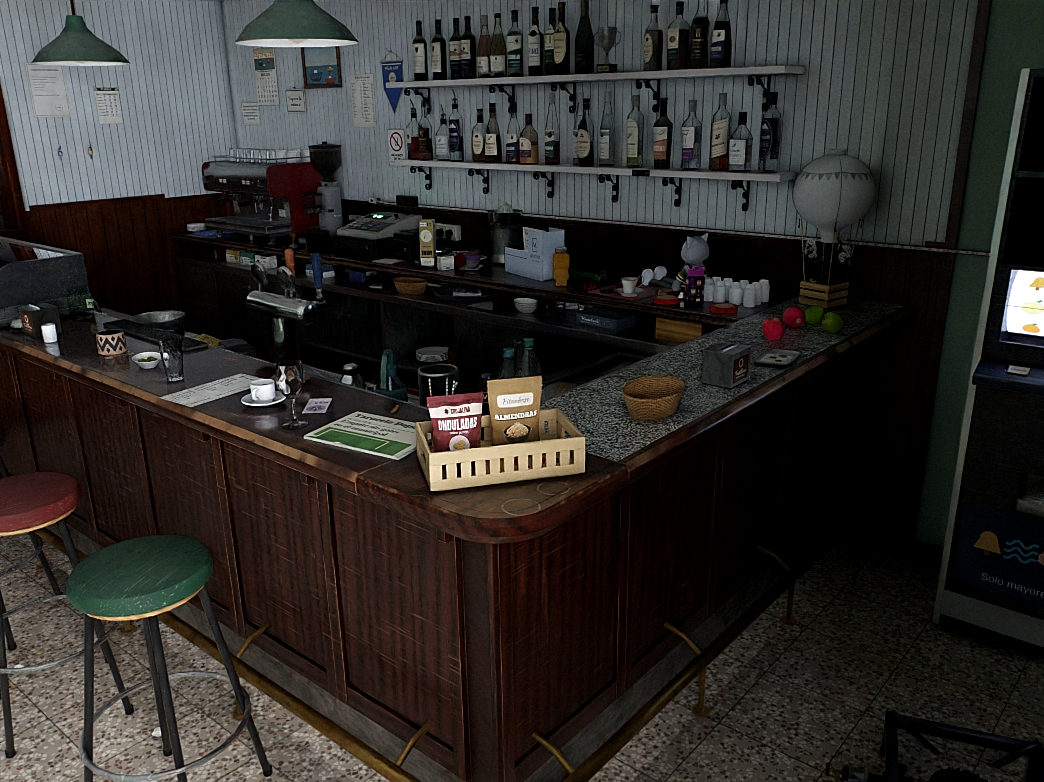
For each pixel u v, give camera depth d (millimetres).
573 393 2431
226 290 5549
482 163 4426
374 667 2459
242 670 2643
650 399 2168
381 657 2422
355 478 1925
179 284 5925
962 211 3192
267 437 2144
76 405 3387
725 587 3063
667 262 4030
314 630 2626
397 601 2302
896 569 3549
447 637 2182
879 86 3267
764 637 3114
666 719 2708
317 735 2664
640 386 2335
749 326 3122
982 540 2968
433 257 4363
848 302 3466
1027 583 2908
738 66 3599
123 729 2705
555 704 2350
